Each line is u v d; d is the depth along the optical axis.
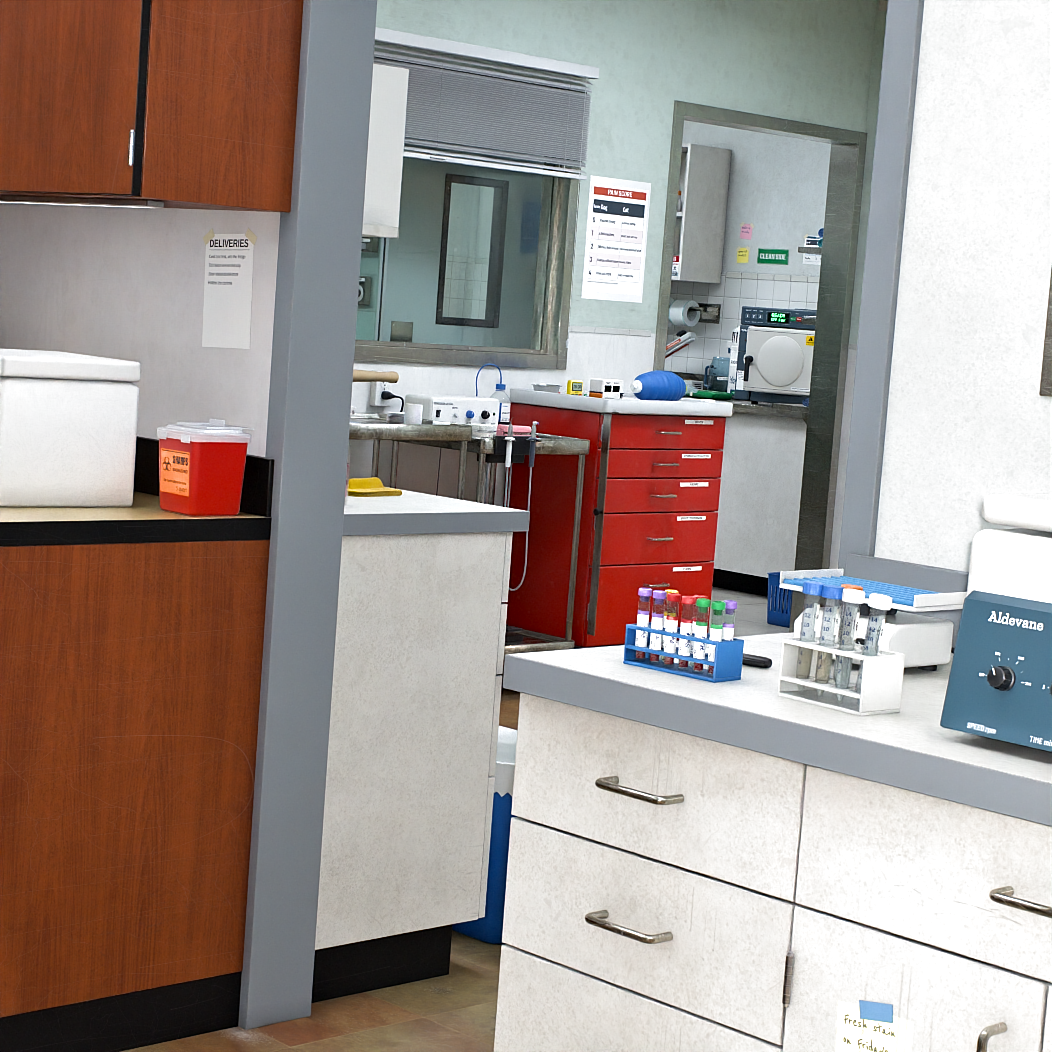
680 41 8.309
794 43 8.754
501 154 7.698
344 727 4.081
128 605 3.682
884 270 2.925
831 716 2.302
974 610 2.209
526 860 2.566
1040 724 2.137
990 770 2.084
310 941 4.014
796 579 2.709
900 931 2.190
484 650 4.303
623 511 7.684
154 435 4.132
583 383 8.172
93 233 4.266
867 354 2.946
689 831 2.386
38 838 3.617
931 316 2.887
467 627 4.264
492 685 4.329
